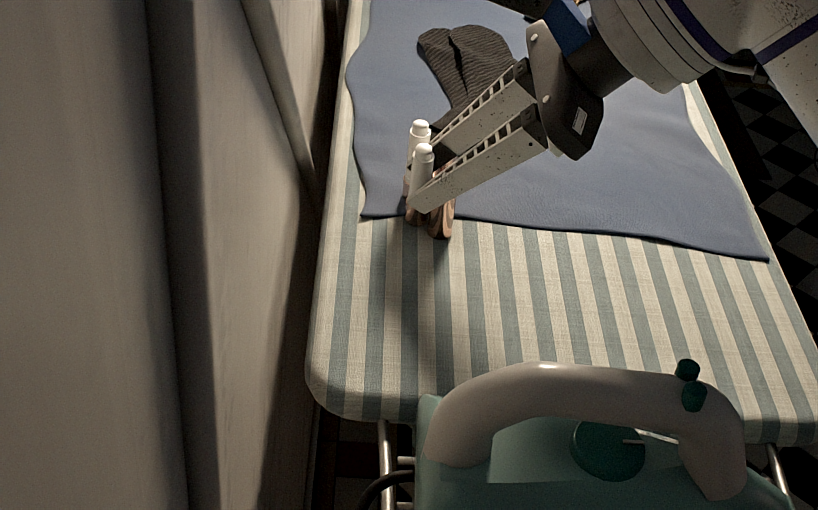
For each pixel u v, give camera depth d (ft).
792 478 5.741
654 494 1.758
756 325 2.394
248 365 1.821
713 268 2.555
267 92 1.838
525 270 2.493
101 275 0.740
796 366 2.292
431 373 2.189
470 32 3.450
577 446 1.771
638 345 2.309
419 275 2.448
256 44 1.603
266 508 2.468
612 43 2.070
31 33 0.555
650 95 3.239
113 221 0.765
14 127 0.538
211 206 1.252
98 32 0.689
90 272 0.709
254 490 2.108
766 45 1.985
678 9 1.991
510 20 3.602
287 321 2.780
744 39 2.031
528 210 2.689
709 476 1.754
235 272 1.539
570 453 1.786
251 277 1.773
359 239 2.542
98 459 0.767
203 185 0.963
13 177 0.541
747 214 2.751
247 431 1.881
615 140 3.005
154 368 0.960
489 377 1.701
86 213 0.689
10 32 0.523
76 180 0.660
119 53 0.749
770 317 2.421
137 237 0.850
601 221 2.670
